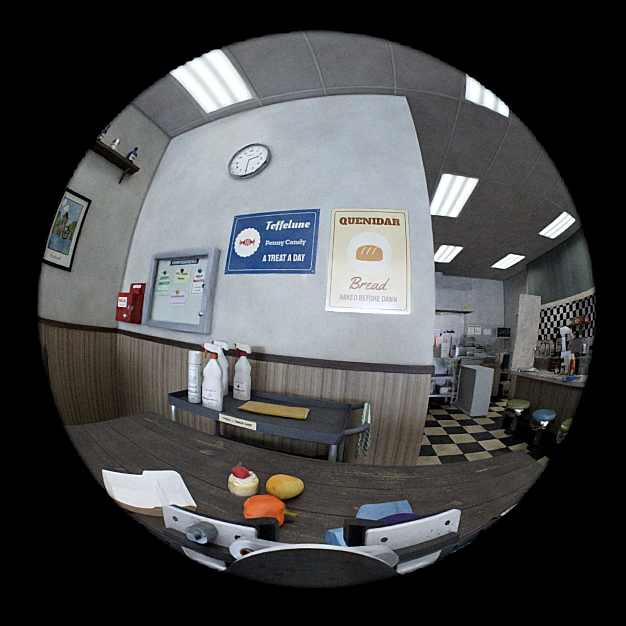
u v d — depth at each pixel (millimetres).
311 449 1263
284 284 1413
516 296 5497
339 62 1127
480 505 328
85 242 1256
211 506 370
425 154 2170
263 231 1483
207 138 1774
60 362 994
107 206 1415
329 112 1525
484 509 301
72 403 1046
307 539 313
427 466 610
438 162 2247
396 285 1278
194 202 1664
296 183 1484
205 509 353
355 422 1235
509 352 5659
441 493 443
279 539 305
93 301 1429
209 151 1729
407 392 1198
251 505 344
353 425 1235
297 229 1436
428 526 61
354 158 1424
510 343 5716
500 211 2849
